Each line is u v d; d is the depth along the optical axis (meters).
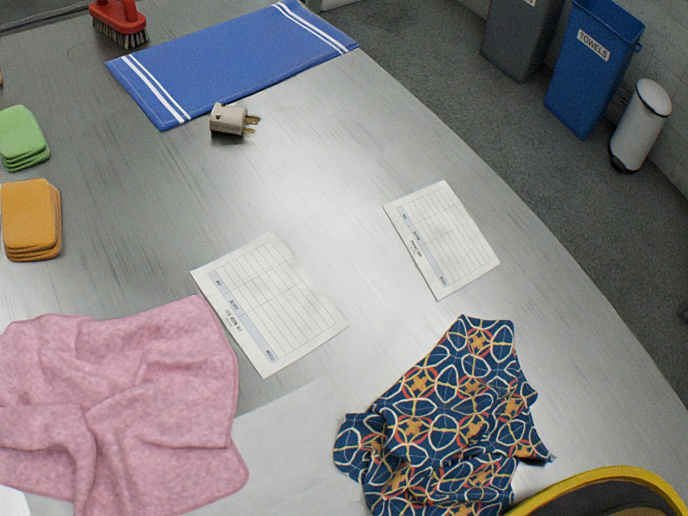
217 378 0.375
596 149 1.384
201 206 0.560
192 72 0.770
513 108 1.726
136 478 0.295
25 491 0.283
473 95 1.848
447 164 0.544
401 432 0.259
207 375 0.379
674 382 0.396
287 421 0.327
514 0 1.755
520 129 1.616
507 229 0.435
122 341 0.407
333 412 0.323
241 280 0.468
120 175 0.615
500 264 0.401
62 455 0.316
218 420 0.335
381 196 0.527
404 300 0.406
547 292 0.344
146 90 0.744
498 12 1.877
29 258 0.514
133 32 0.824
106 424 0.336
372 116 0.643
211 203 0.562
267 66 0.762
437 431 0.245
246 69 0.762
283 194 0.557
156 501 0.273
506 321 0.332
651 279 0.777
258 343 0.403
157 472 0.299
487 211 0.466
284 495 0.261
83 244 0.531
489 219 0.456
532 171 1.422
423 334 0.366
